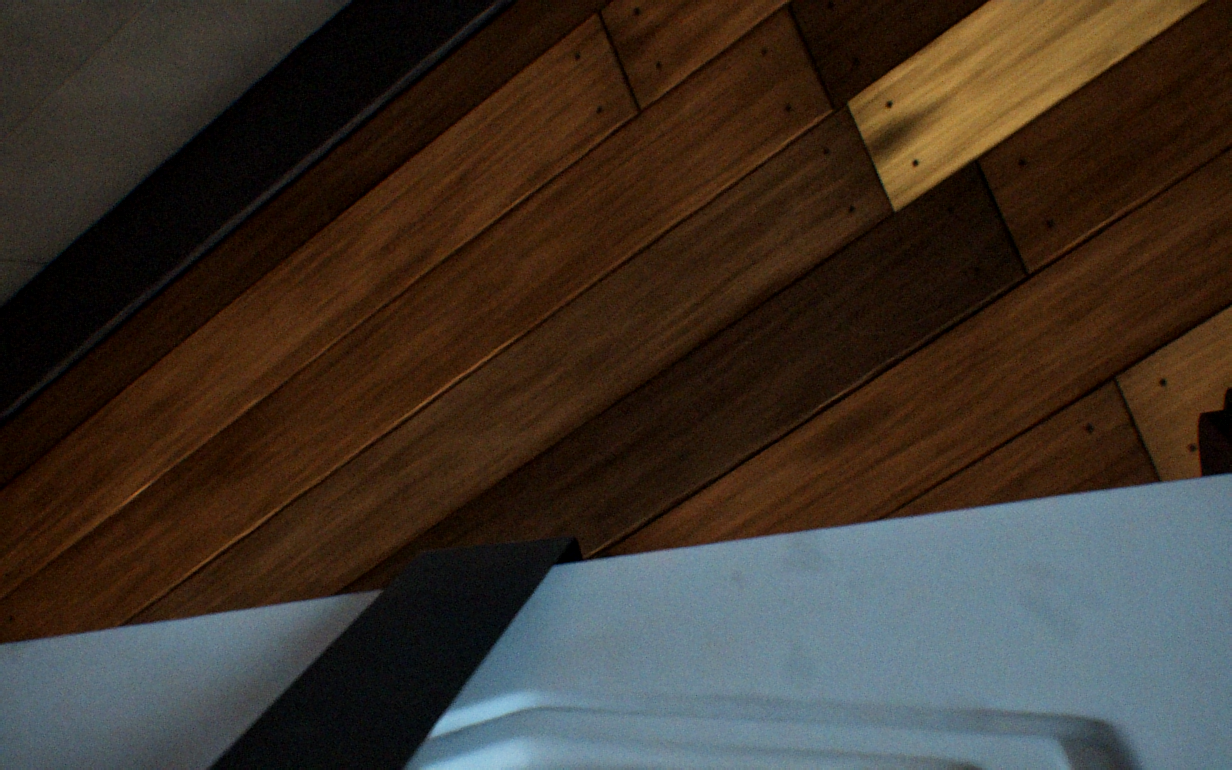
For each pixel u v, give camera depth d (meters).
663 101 2.370
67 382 2.852
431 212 2.533
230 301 2.701
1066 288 2.124
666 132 2.367
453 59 2.524
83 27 2.455
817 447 2.265
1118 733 0.091
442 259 2.524
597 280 2.415
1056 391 2.127
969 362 2.177
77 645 0.119
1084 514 0.117
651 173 2.376
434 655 0.101
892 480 2.219
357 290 2.589
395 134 2.567
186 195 2.719
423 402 2.535
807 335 2.267
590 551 2.404
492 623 0.105
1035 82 2.140
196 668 0.113
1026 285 2.146
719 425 2.321
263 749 0.090
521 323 2.463
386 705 0.094
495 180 2.485
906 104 2.214
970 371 2.176
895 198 2.219
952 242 2.183
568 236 2.432
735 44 2.323
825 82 2.269
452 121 2.523
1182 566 0.108
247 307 2.682
